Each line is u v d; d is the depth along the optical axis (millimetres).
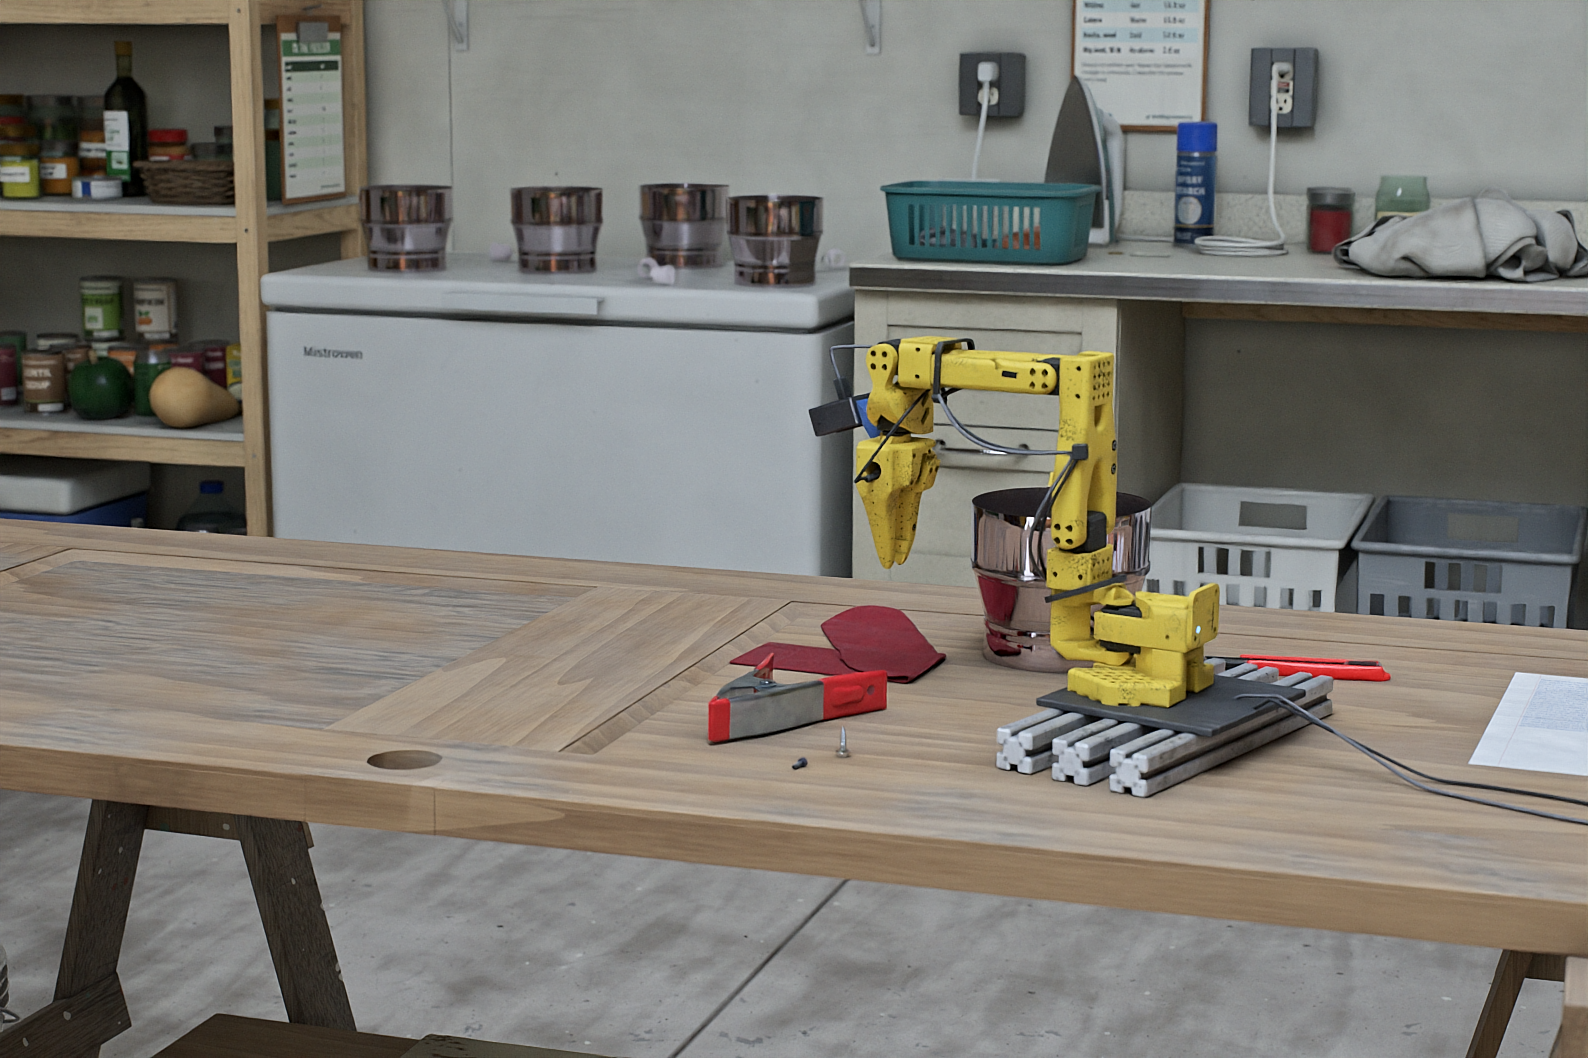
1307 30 4277
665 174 4658
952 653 2274
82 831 4181
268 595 2490
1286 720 2016
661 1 4604
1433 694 2142
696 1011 3434
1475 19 4194
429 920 3776
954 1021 3404
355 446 4280
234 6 4382
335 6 4663
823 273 4320
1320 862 1682
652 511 4139
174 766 1901
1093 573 1998
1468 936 1633
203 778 1895
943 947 3675
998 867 1720
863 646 2288
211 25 4879
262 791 1882
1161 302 4191
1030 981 3546
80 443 4626
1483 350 4281
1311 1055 3297
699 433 4092
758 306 4021
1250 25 4303
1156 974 3574
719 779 1859
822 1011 3436
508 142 4739
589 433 4149
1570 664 2220
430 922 3768
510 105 4725
